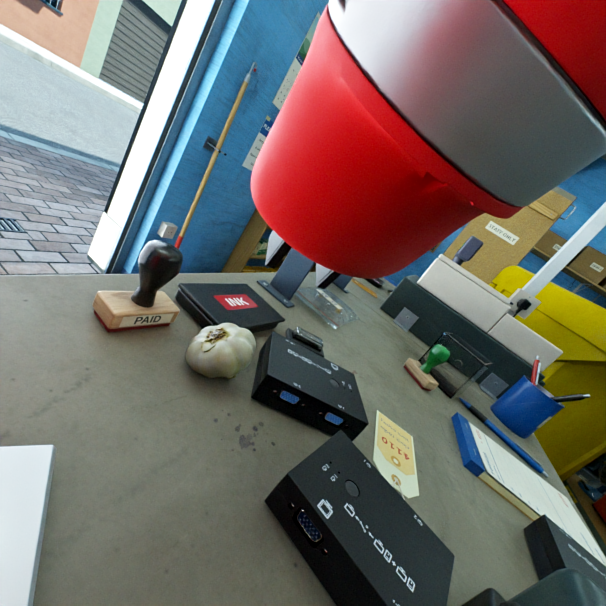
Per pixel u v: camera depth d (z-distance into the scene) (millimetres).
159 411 180
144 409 176
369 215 91
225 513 154
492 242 1992
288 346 274
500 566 237
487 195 70
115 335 209
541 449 553
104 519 125
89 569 111
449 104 58
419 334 727
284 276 441
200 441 179
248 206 2145
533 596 174
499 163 63
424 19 54
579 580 164
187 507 147
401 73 59
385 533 164
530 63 51
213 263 2261
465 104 57
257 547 150
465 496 289
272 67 1559
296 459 209
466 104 57
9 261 1491
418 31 55
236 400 223
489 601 160
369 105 65
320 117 79
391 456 273
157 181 1549
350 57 65
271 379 224
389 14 57
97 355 188
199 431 185
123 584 113
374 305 757
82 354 183
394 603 136
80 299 218
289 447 215
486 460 354
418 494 251
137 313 213
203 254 2102
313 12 1537
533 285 1065
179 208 1682
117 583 113
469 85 55
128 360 198
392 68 60
